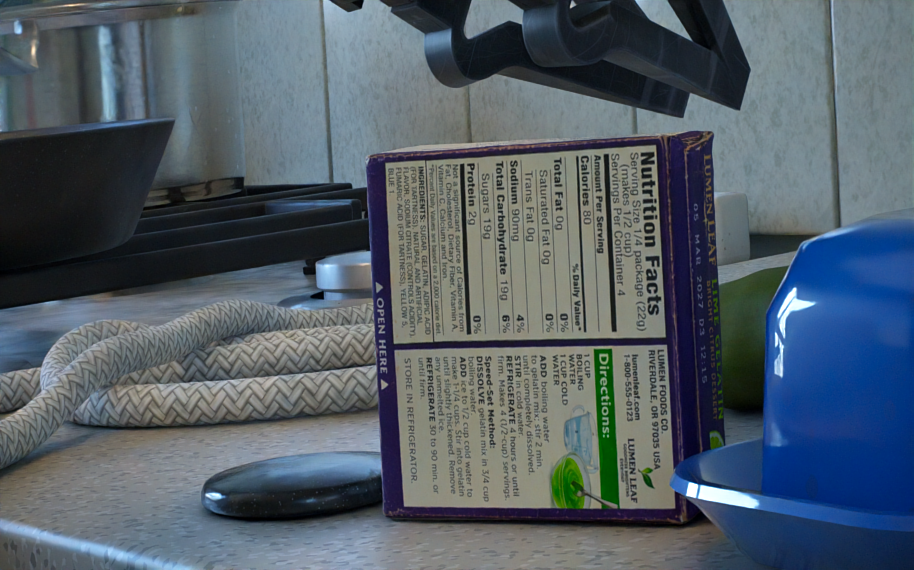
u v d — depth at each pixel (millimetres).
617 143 519
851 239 464
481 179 538
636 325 519
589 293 525
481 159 538
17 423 700
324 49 1492
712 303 529
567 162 526
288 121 1529
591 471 528
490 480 542
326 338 843
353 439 687
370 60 1449
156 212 1278
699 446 522
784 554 458
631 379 521
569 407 530
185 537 563
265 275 1377
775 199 1177
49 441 741
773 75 1171
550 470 534
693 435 520
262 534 558
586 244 524
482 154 537
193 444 707
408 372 552
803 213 1162
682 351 517
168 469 665
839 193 1145
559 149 527
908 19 1096
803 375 465
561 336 529
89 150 929
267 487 577
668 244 514
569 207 526
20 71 1304
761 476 484
